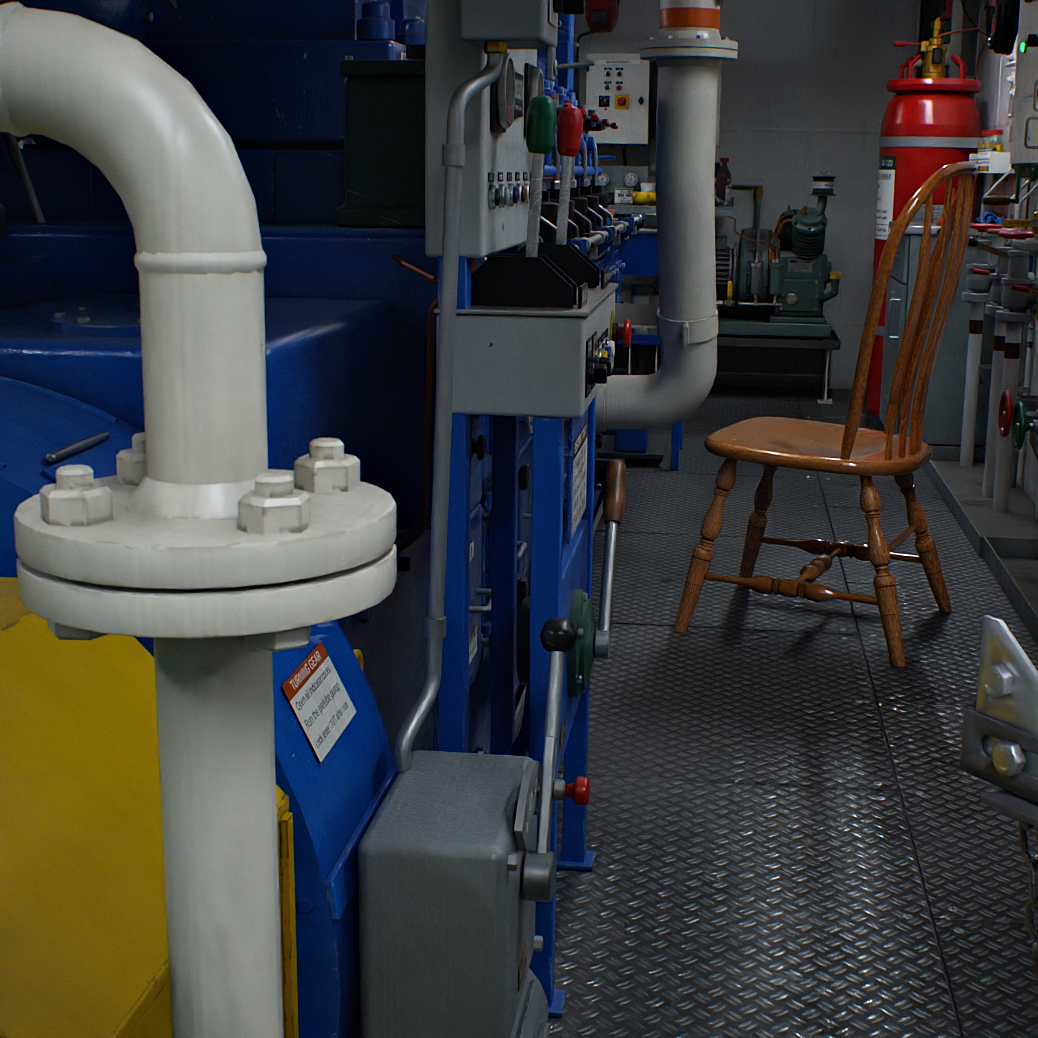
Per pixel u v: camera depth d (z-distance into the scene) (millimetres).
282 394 1747
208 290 589
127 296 2300
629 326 2235
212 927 645
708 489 5408
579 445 2100
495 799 1609
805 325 7454
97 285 2365
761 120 7730
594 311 1966
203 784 632
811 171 7750
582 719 2416
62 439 1590
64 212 2579
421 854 1501
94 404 1735
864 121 7666
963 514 4814
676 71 2646
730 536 4723
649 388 2872
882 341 6629
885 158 6507
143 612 563
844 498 5289
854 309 7867
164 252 587
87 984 1024
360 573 598
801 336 7473
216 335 594
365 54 2484
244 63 2512
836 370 7944
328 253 2308
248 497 578
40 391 1712
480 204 1825
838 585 4175
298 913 1485
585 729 2420
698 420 6894
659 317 2815
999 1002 2073
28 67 578
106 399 1732
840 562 4439
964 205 3527
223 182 588
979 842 2575
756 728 3098
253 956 654
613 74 7485
